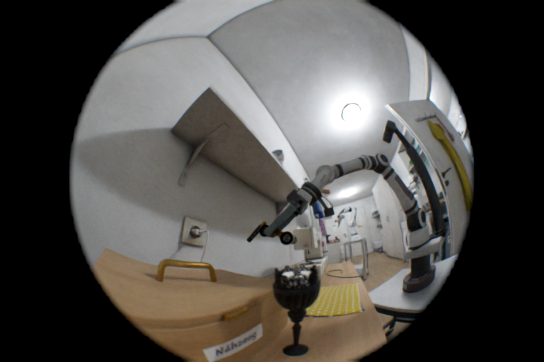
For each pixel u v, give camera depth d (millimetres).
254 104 1076
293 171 1626
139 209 180
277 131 1513
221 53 719
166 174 279
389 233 1888
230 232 442
